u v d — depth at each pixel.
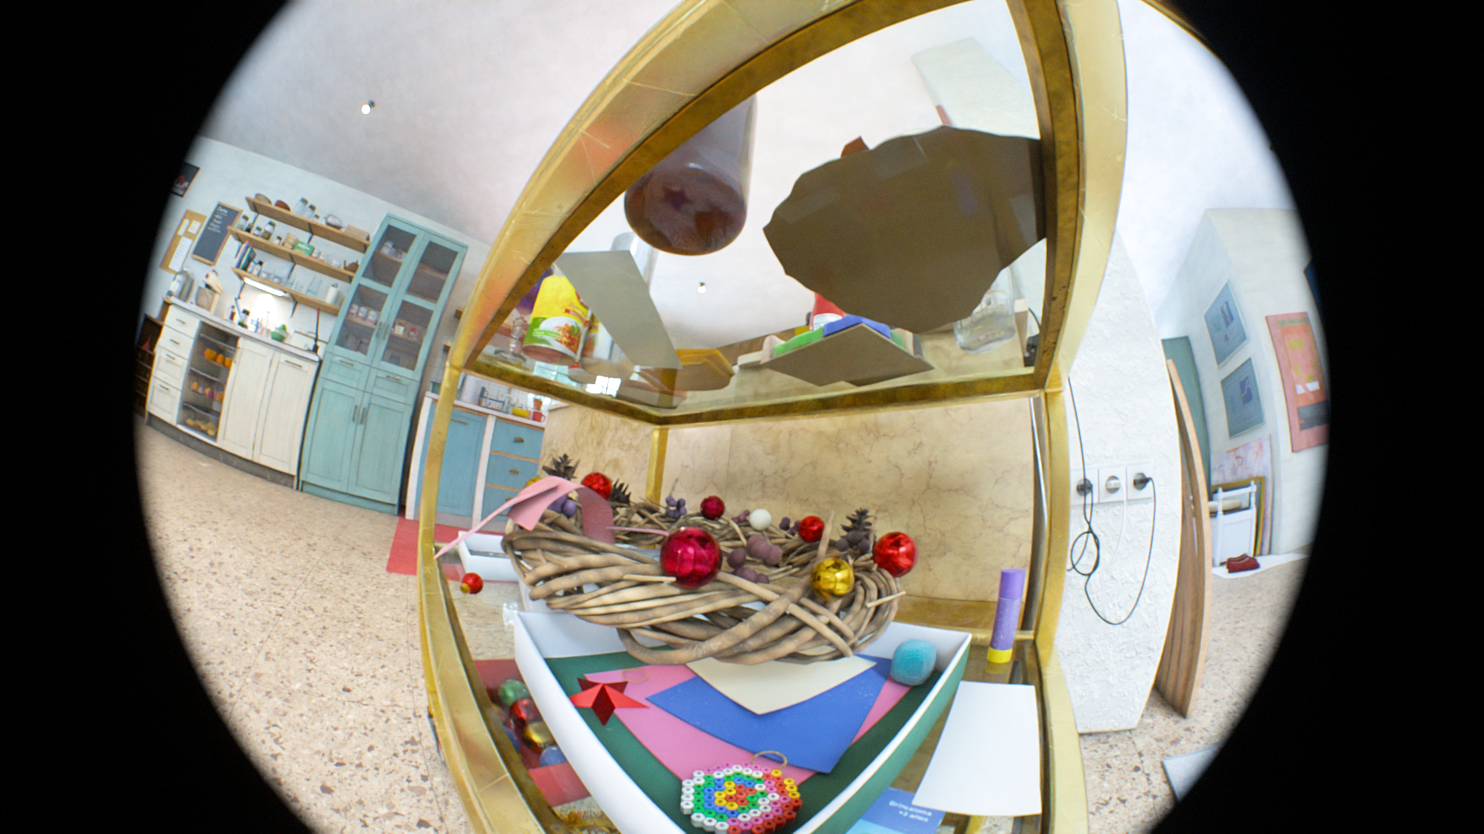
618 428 1.057
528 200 0.135
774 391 0.694
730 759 0.119
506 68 1.130
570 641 0.210
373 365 1.623
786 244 0.198
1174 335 1.662
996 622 0.218
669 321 4.268
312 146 0.955
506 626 0.871
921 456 0.476
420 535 0.357
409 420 1.814
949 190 0.135
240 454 0.720
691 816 0.072
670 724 0.146
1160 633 0.247
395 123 1.204
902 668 0.190
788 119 1.578
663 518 0.468
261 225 0.876
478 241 2.679
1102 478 0.457
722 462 0.738
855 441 0.556
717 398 0.797
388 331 1.710
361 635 0.445
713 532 0.441
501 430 2.347
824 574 0.160
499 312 0.256
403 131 1.298
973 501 0.407
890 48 1.023
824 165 0.138
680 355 0.438
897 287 0.223
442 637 0.165
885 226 0.170
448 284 2.061
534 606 0.243
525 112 1.465
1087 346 0.533
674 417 0.669
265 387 0.926
